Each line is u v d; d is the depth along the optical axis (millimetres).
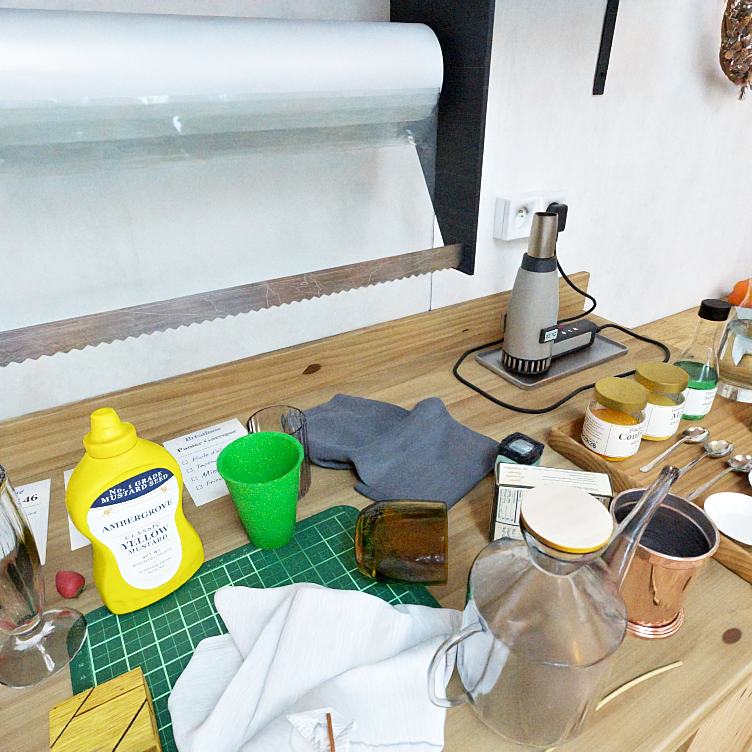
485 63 567
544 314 820
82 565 549
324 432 733
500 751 394
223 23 487
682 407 683
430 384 859
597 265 1116
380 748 385
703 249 1304
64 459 683
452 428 723
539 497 354
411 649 436
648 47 936
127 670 448
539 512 343
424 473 650
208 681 429
